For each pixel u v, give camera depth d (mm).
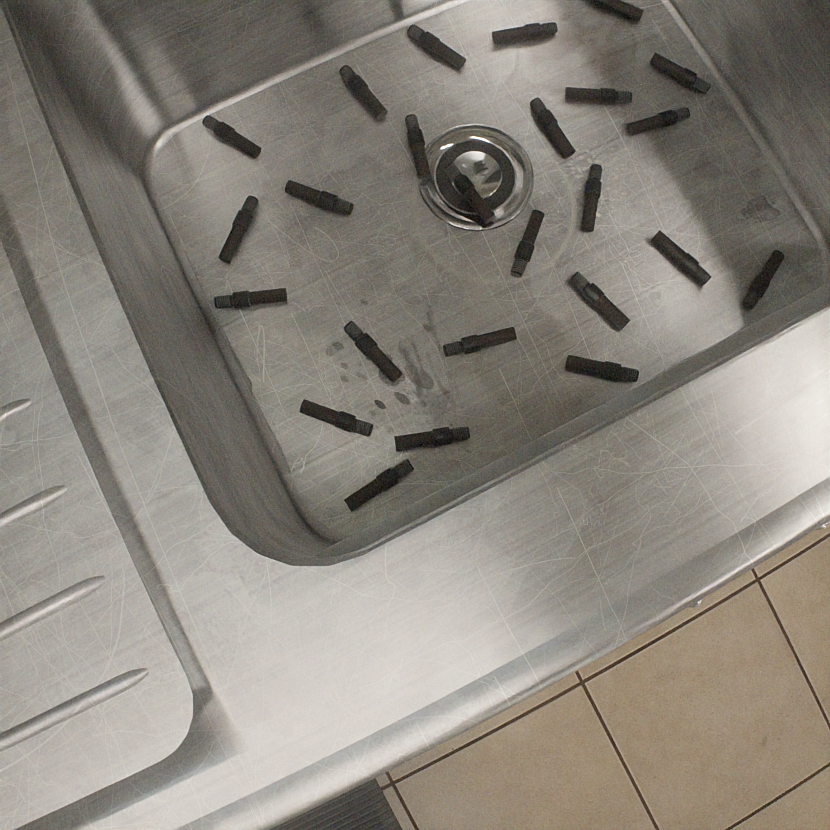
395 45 702
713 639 1243
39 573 386
